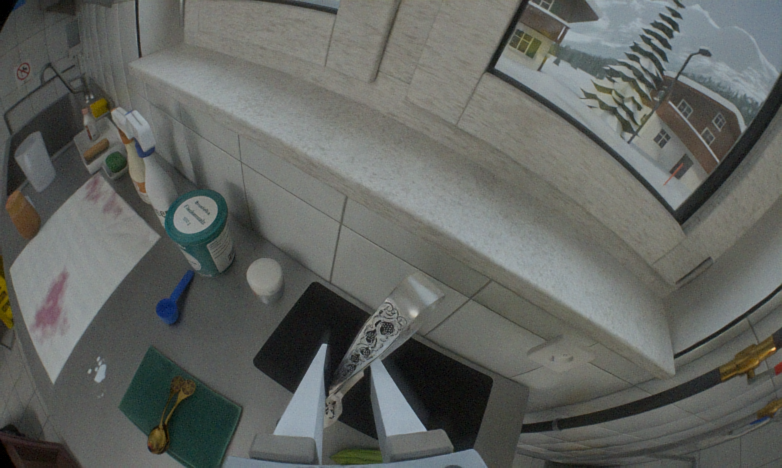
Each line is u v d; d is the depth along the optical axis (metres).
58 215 0.269
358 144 0.290
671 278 0.289
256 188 0.386
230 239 0.390
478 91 0.273
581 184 0.287
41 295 0.173
